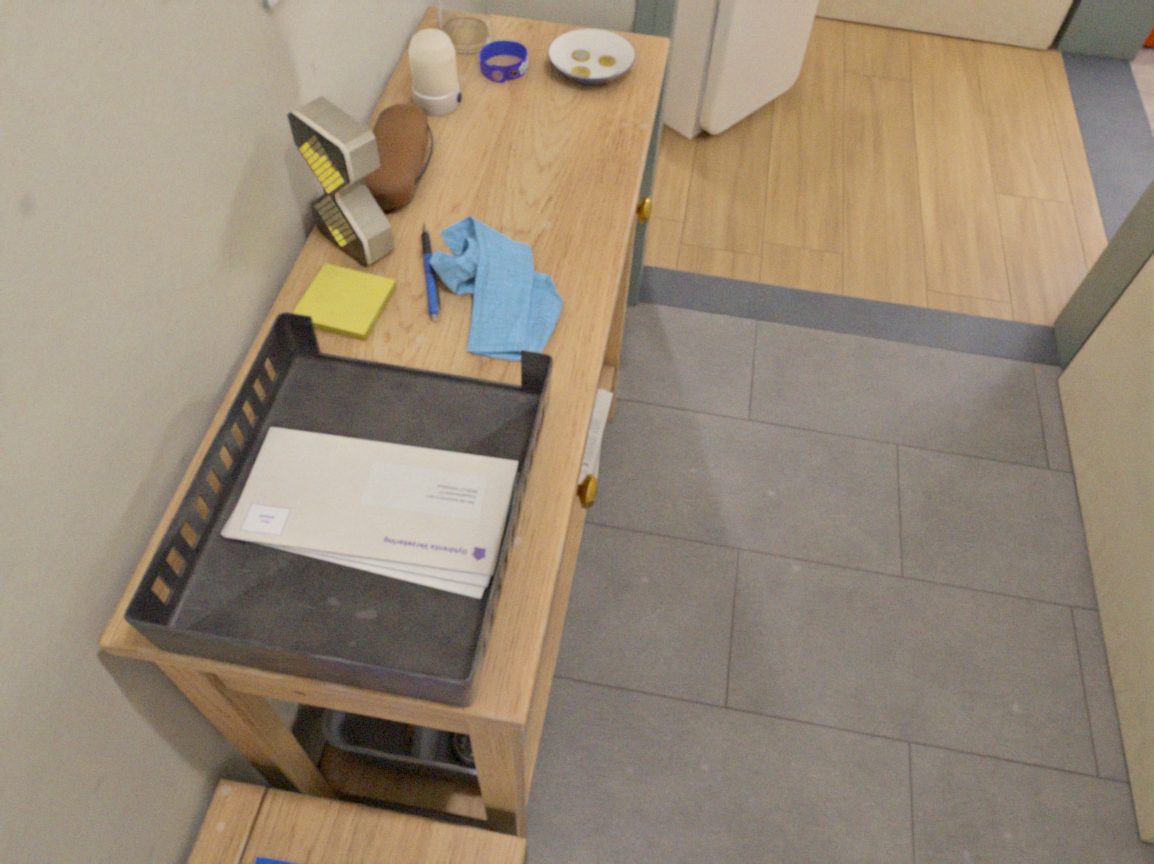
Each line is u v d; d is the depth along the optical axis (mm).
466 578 706
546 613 701
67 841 701
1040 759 1446
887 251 2131
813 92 2496
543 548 733
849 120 2427
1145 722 1409
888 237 2160
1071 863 1357
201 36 701
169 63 665
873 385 1888
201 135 724
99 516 671
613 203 985
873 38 2670
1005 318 2018
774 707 1477
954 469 1771
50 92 549
